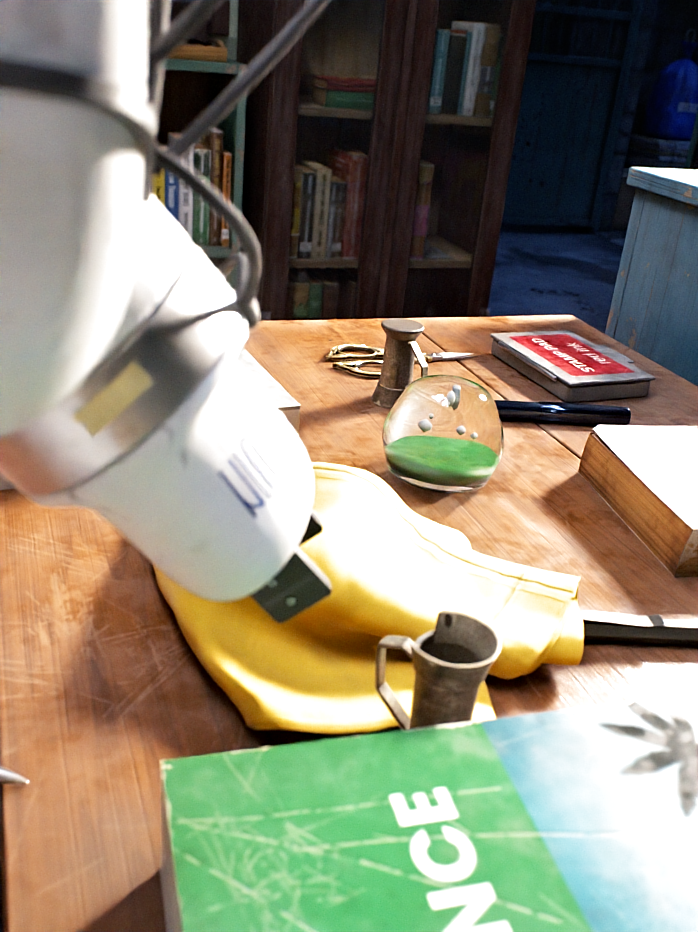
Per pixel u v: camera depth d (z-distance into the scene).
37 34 0.143
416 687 0.319
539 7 4.529
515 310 3.640
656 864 0.254
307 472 0.268
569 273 4.283
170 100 2.234
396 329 0.617
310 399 0.641
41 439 0.218
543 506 0.528
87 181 0.156
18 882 0.278
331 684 0.362
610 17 4.657
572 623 0.391
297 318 2.289
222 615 0.374
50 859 0.286
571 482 0.560
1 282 0.154
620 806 0.270
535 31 5.142
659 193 0.819
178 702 0.355
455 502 0.523
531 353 0.722
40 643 0.379
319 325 0.793
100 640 0.384
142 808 0.307
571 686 0.385
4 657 0.369
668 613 0.440
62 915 0.269
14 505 0.477
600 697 0.380
